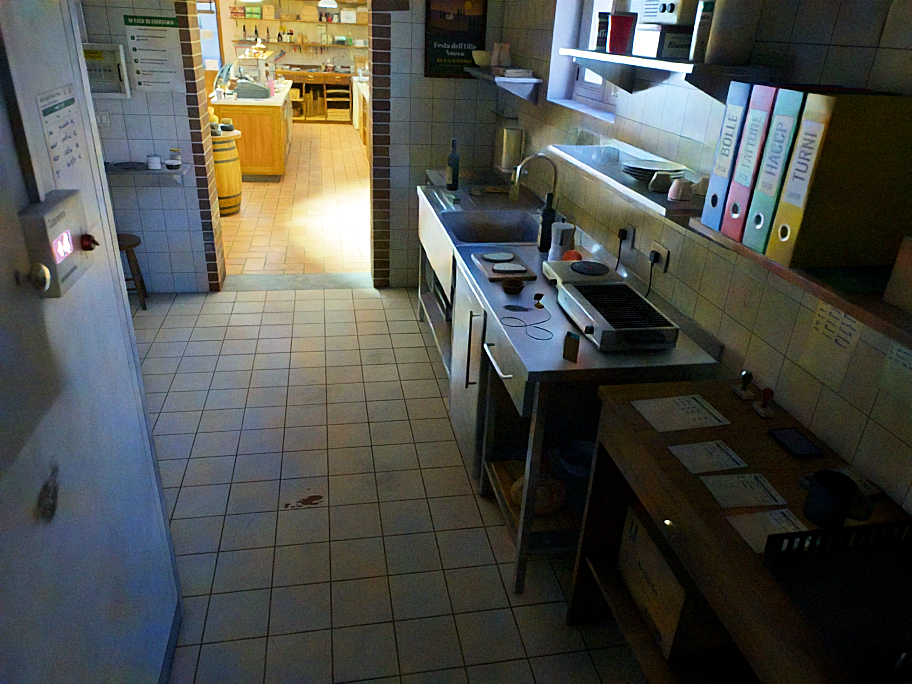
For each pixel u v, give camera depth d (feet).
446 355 11.544
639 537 6.055
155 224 14.466
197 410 10.773
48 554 3.873
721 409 5.674
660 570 5.684
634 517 6.141
